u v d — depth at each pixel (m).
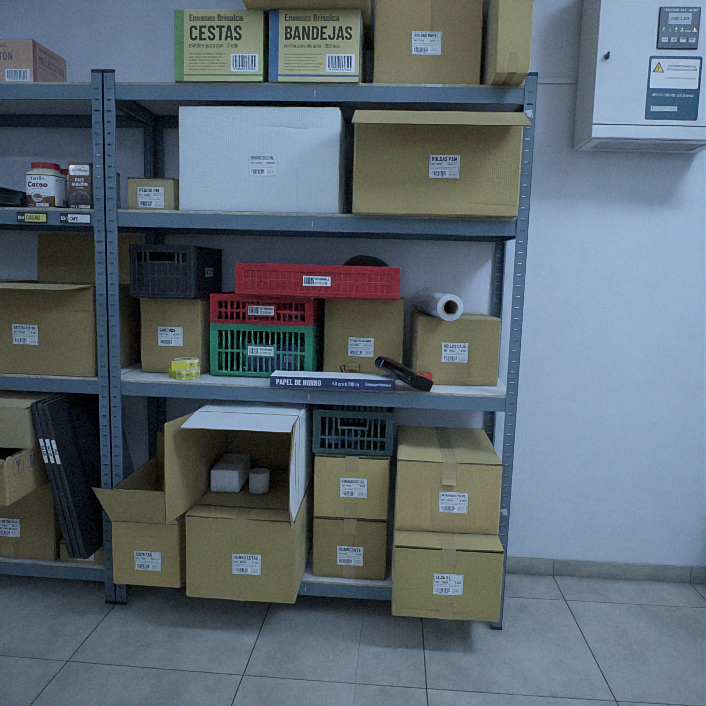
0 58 2.196
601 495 2.646
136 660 2.033
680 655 2.141
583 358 2.574
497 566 2.033
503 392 2.213
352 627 2.264
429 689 1.935
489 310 2.575
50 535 2.373
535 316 2.565
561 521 2.673
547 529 2.682
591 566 2.682
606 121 2.210
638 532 2.656
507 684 1.969
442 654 2.117
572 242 2.516
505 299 2.565
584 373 2.582
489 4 2.079
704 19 2.142
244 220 2.144
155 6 2.505
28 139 2.614
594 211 2.493
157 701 1.843
